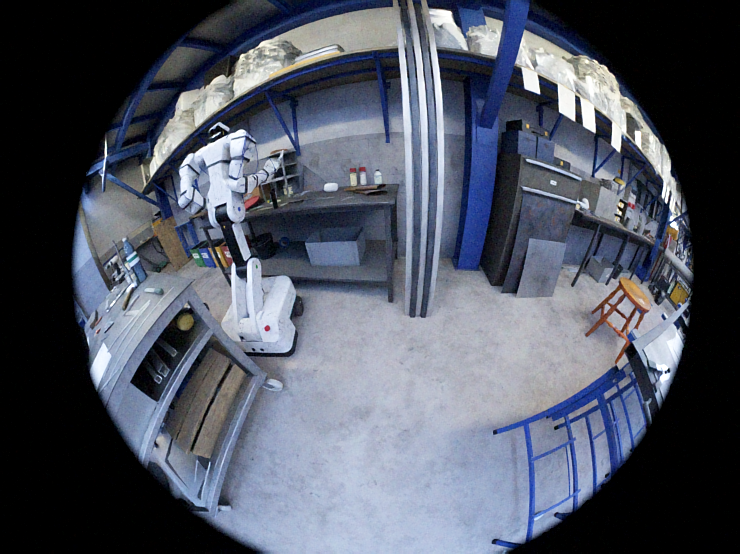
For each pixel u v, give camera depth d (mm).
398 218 2016
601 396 220
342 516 303
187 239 2621
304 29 655
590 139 869
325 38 789
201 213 1940
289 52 663
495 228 1623
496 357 1074
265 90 840
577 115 665
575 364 805
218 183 731
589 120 490
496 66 542
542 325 1210
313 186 1790
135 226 1717
